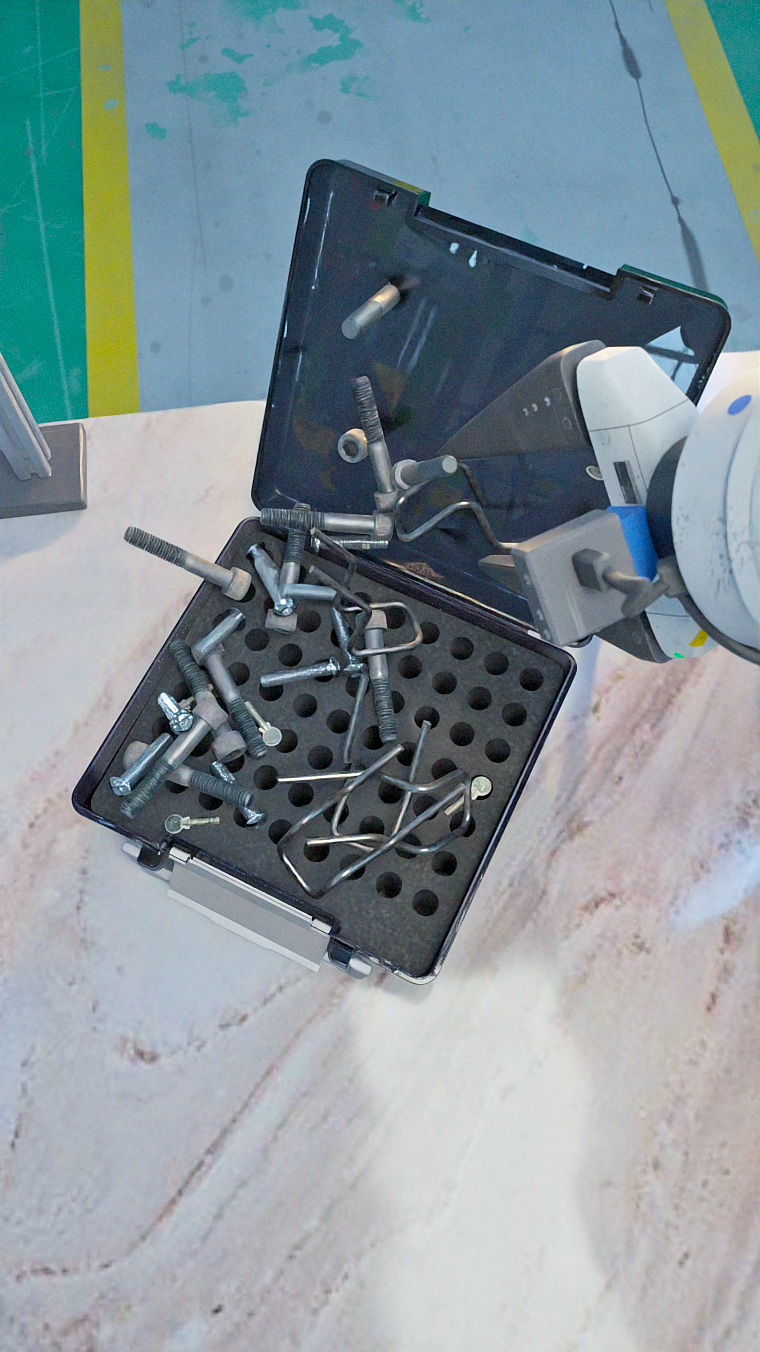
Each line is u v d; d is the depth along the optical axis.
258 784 0.559
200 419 0.683
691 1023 0.544
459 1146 0.522
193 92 1.910
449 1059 0.537
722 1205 0.511
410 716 0.549
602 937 0.560
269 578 0.556
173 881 0.548
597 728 0.604
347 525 0.555
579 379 0.388
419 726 0.579
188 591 0.637
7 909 0.565
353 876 0.566
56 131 1.874
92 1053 0.538
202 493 0.662
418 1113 0.527
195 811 0.535
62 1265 0.501
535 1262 0.502
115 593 0.636
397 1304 0.495
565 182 1.828
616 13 1.995
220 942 0.559
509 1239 0.506
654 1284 0.499
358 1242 0.505
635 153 1.855
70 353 1.687
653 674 0.617
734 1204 0.512
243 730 0.539
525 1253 0.504
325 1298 0.496
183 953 0.557
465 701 0.551
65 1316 0.493
